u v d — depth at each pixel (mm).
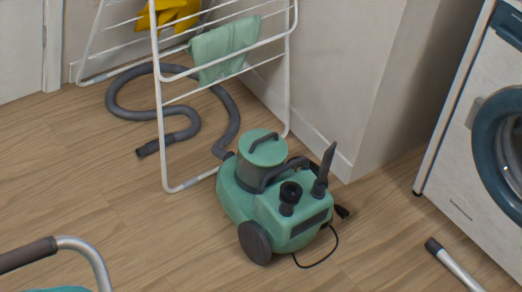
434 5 2598
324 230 2780
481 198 2727
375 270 2695
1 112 2969
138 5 3120
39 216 2671
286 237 2551
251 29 2718
